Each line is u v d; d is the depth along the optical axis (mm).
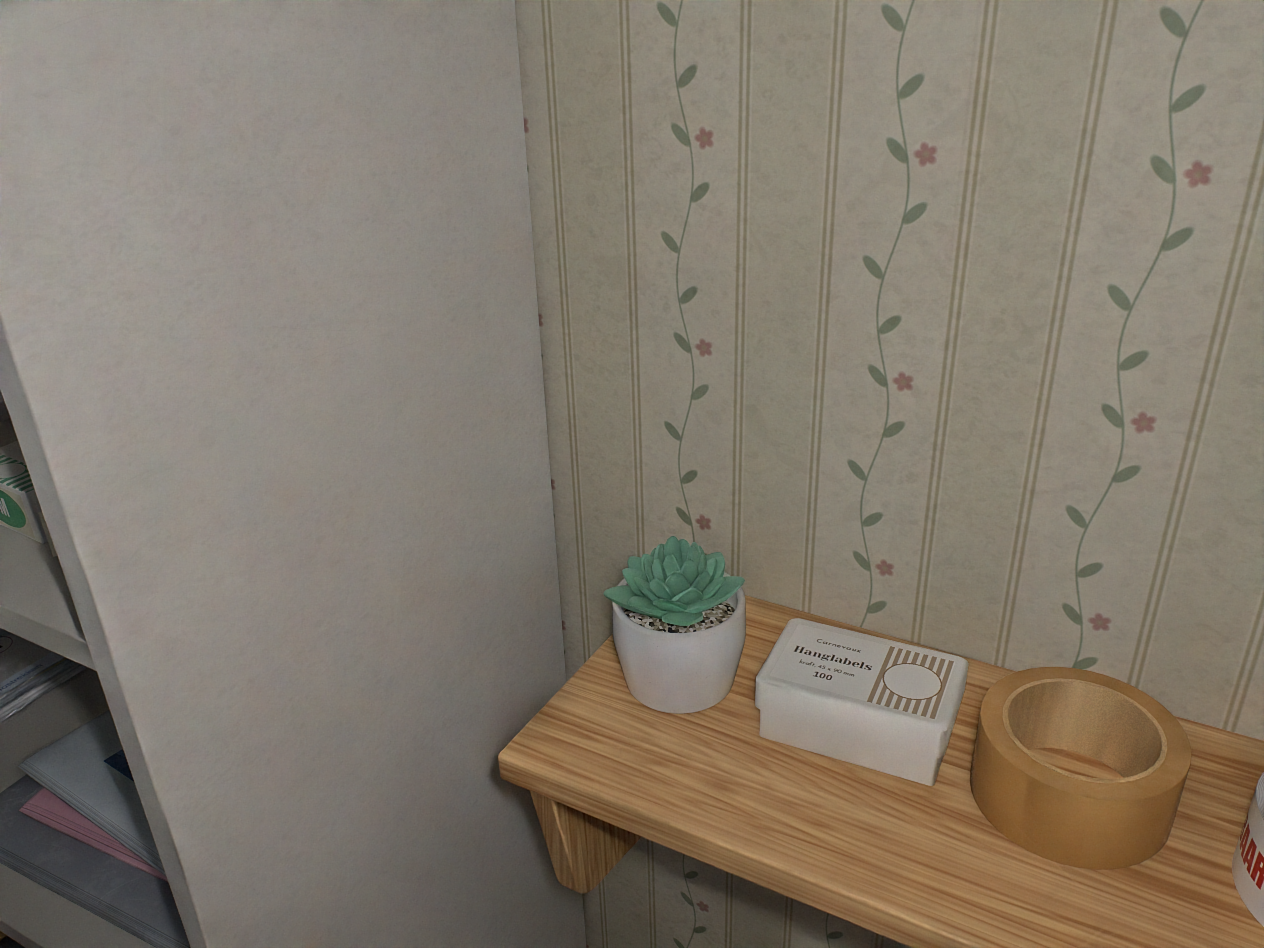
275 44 491
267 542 553
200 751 543
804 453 690
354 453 597
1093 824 524
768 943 923
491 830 824
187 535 507
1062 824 531
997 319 591
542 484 781
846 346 643
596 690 675
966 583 672
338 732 636
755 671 687
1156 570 607
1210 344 542
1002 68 535
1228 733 623
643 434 750
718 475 732
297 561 575
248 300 509
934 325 610
